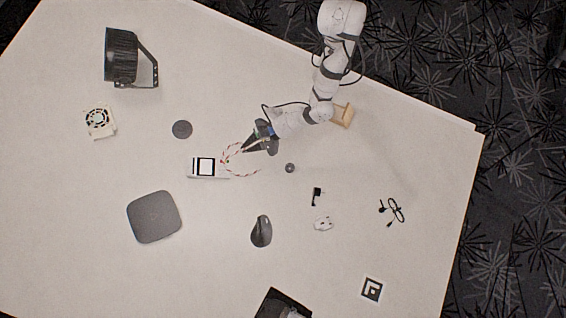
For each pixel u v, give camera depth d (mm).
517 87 2709
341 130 1547
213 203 1401
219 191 1416
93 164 1379
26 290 1249
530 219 2459
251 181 1442
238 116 1502
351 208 1468
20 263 1267
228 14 2516
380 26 2686
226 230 1383
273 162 1473
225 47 1572
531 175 2542
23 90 1414
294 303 1325
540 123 2657
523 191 2504
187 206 1386
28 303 1240
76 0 1535
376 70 2590
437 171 1557
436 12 2783
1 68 1424
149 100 1469
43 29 1485
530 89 2719
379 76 2581
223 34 1586
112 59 1246
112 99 1451
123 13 1548
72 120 1410
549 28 2883
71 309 1252
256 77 1556
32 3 2377
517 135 2607
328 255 1409
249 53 1580
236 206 1410
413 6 2769
